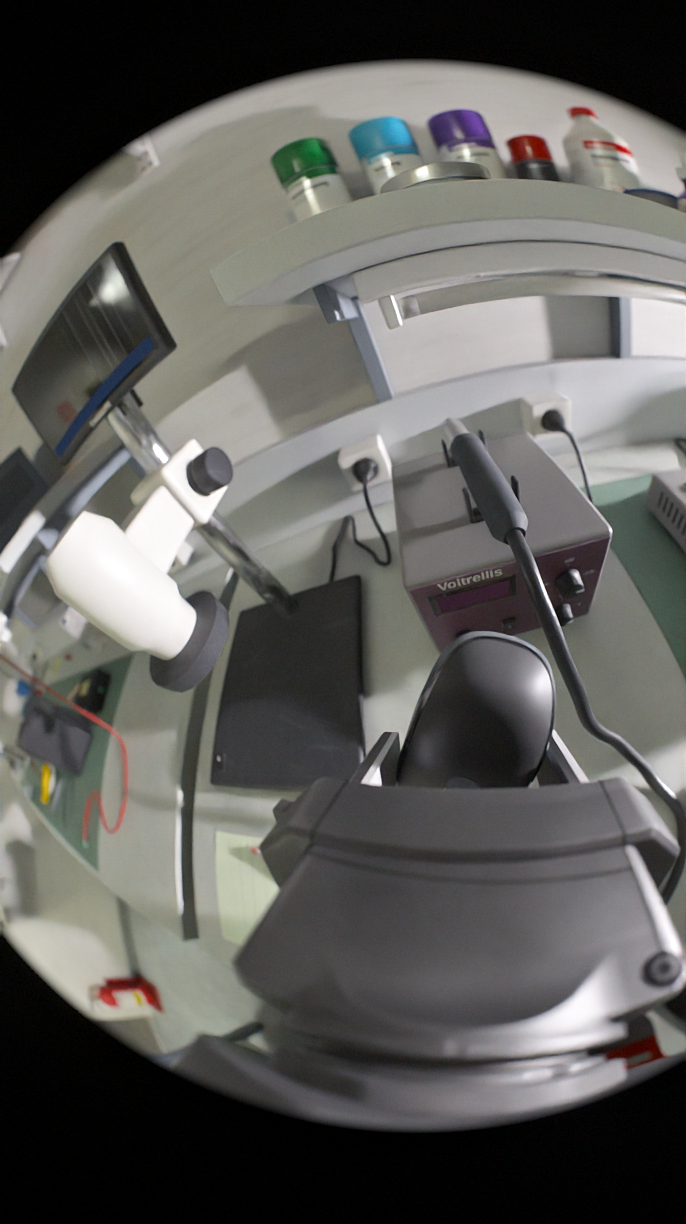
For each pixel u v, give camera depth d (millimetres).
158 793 298
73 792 320
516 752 101
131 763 340
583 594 259
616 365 338
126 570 147
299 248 64
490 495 203
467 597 239
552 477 252
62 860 493
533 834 54
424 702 113
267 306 267
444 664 116
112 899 635
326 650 349
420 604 241
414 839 57
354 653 336
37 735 264
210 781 280
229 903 195
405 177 53
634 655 260
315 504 508
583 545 207
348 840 57
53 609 571
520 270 117
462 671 110
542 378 367
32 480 233
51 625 628
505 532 189
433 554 234
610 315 291
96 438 297
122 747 359
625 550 331
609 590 310
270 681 345
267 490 469
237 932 170
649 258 87
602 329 316
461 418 417
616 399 386
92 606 129
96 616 134
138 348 115
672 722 210
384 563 420
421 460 327
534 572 167
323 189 111
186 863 243
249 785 269
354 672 322
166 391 316
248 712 326
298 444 416
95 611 132
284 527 536
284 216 165
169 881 211
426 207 55
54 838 532
